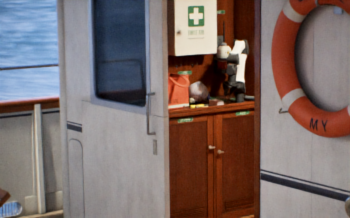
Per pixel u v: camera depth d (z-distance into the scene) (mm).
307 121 3914
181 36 6175
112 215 5457
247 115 6246
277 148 4254
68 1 5695
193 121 5967
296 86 4006
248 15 6478
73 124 5818
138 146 5139
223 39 6505
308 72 4031
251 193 6371
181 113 5873
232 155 6218
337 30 3861
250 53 6507
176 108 6047
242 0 6513
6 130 6636
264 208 4379
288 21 3953
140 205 5190
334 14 3865
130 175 5242
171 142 5887
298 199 4176
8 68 6662
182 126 5924
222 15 6545
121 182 5331
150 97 4985
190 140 5979
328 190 4009
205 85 6535
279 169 4259
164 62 4863
